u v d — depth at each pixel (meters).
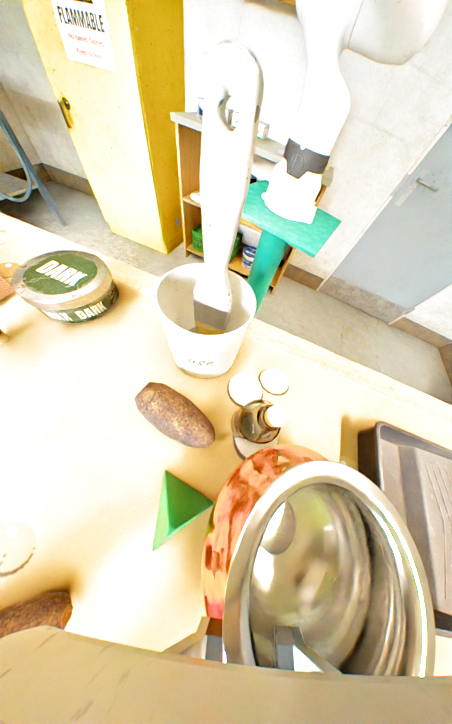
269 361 0.257
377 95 0.807
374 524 0.111
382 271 1.495
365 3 0.212
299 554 0.155
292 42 0.756
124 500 0.150
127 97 0.799
